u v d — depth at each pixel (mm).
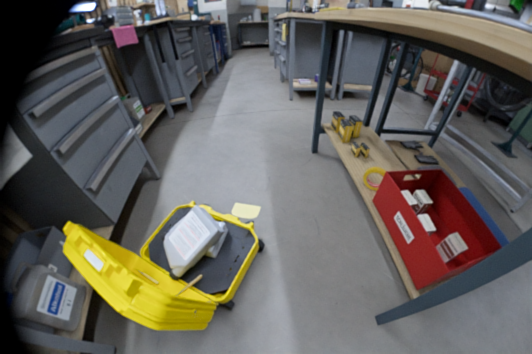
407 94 2699
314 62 1948
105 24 567
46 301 322
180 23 1224
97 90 533
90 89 493
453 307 723
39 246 509
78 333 404
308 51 1833
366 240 929
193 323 449
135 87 1398
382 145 1093
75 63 386
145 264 632
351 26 727
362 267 839
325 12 596
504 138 2224
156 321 311
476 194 1233
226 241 745
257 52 4619
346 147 1041
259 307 709
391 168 953
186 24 1417
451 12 198
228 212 985
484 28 150
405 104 2319
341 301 742
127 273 304
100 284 300
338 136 1113
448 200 693
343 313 713
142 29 906
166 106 1566
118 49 1057
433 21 219
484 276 263
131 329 584
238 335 637
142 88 1440
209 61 2395
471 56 431
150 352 548
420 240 528
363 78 2058
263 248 837
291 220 977
